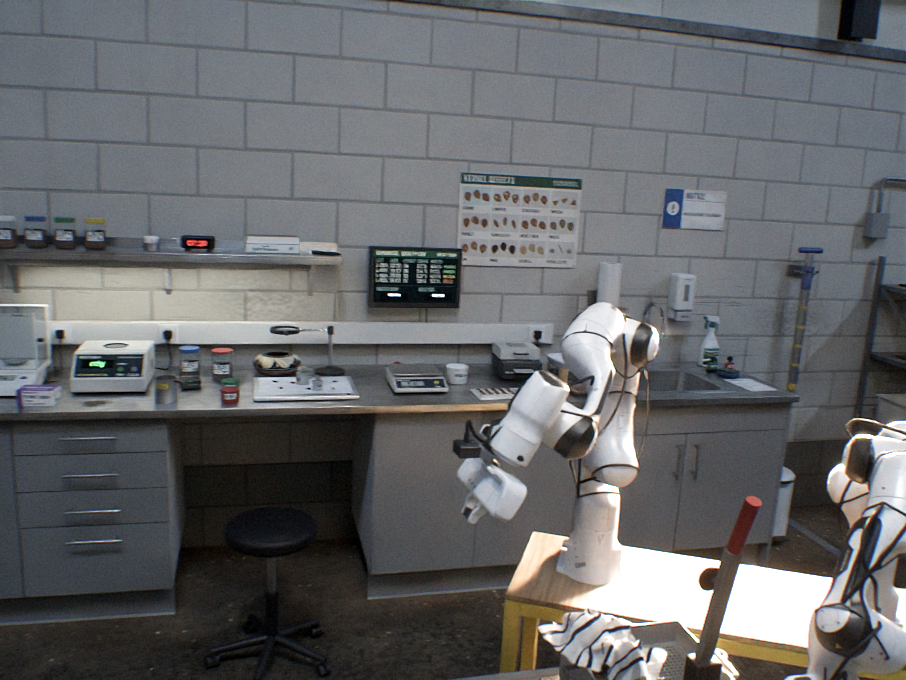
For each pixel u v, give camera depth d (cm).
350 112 353.4
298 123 348.8
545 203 384.6
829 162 420.6
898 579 380.7
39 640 295.9
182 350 334.5
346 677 286.4
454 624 325.2
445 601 342.8
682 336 420.6
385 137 359.6
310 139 351.5
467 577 350.8
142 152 335.3
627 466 191.0
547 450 339.8
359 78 351.2
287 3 337.1
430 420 323.4
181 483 357.6
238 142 344.3
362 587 350.8
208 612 323.3
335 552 382.0
